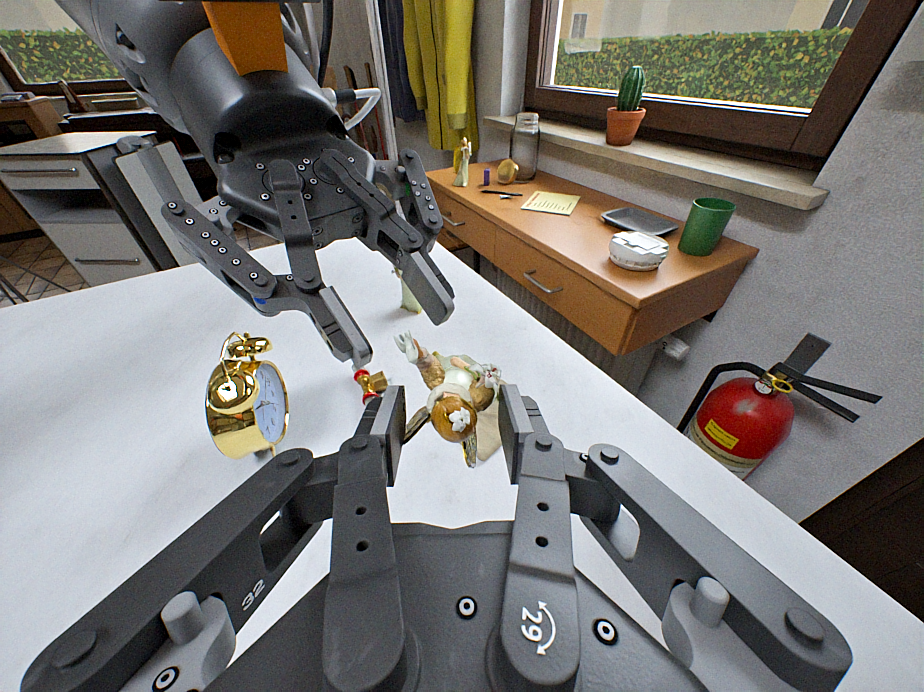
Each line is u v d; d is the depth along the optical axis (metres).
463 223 1.076
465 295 0.715
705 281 0.703
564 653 0.050
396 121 2.187
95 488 0.413
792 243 0.678
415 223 0.216
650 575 0.084
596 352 1.100
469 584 0.068
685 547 0.074
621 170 0.946
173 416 0.493
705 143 0.838
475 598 0.065
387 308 0.685
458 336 0.615
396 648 0.051
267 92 0.161
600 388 0.515
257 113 0.164
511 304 0.686
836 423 0.712
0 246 2.792
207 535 0.076
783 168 0.713
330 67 2.044
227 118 0.160
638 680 0.054
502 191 1.043
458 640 0.059
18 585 0.339
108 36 0.171
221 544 0.074
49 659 0.055
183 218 0.151
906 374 0.602
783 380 0.666
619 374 1.043
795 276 0.691
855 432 0.690
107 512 0.391
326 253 0.876
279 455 0.101
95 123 2.731
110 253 1.642
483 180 1.131
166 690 0.057
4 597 0.332
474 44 1.301
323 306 0.162
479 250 1.056
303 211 0.166
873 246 0.586
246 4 0.146
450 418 0.116
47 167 1.397
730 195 0.742
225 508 0.083
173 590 0.065
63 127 2.667
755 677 0.060
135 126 2.848
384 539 0.070
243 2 0.145
